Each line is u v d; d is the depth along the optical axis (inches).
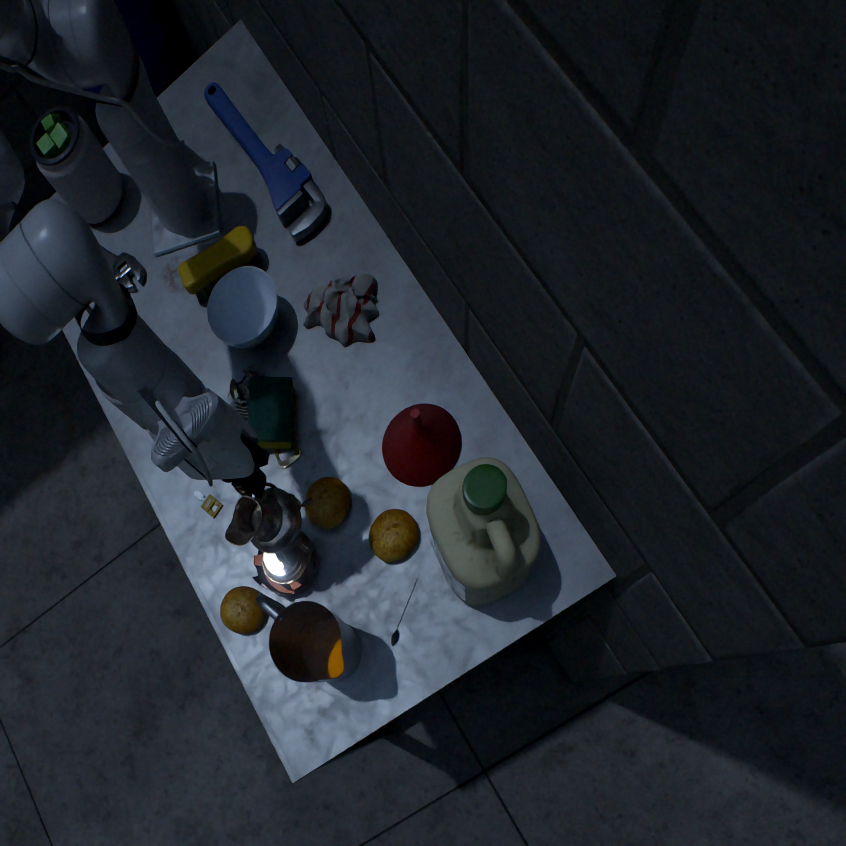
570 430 28.24
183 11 61.45
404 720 69.83
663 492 23.22
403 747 69.62
